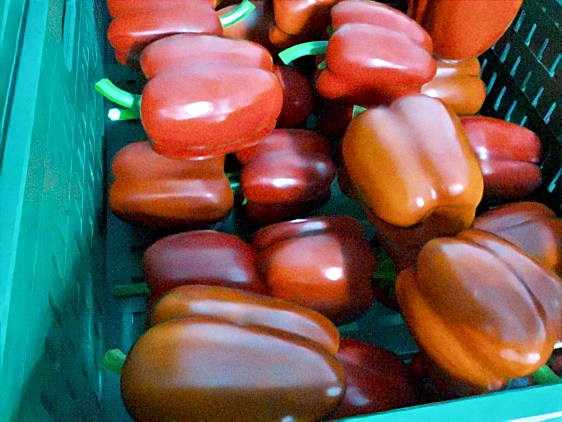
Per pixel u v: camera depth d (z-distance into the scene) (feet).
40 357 0.699
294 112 1.577
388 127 1.062
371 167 1.043
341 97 1.331
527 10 1.601
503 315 0.812
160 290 1.122
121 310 1.325
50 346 0.762
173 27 1.262
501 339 0.804
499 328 0.808
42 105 0.848
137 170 1.309
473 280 0.846
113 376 1.222
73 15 1.280
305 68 1.878
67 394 0.834
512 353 0.796
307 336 0.782
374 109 1.126
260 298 0.823
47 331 0.751
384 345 1.315
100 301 1.247
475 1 1.367
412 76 1.278
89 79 1.413
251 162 1.364
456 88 1.643
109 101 1.802
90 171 1.306
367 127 1.085
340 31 1.263
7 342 0.578
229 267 1.138
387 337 1.329
